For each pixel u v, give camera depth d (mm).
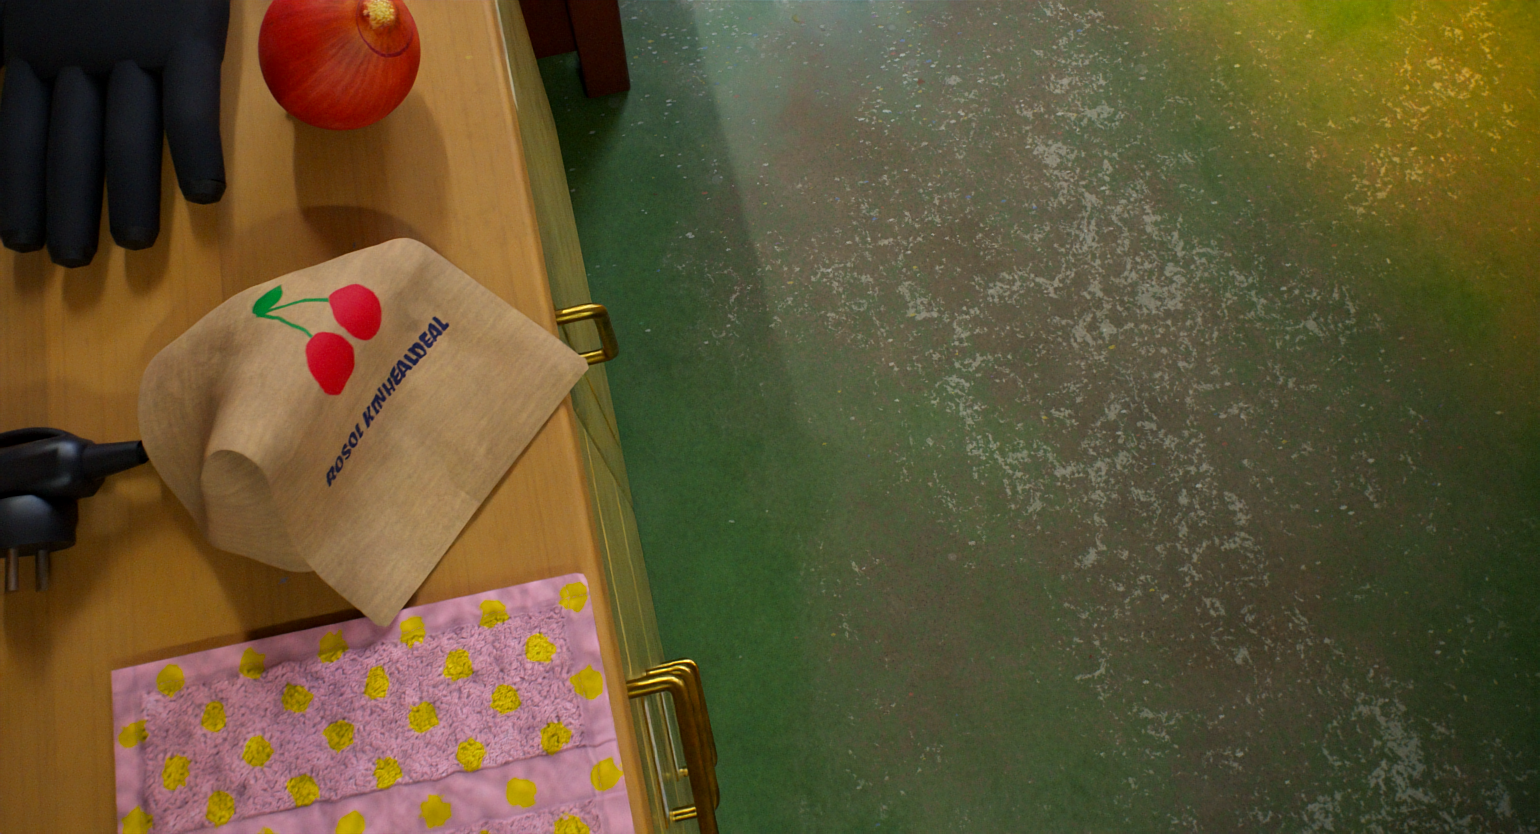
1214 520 1272
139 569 440
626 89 1508
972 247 1403
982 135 1454
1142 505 1283
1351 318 1338
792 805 1205
